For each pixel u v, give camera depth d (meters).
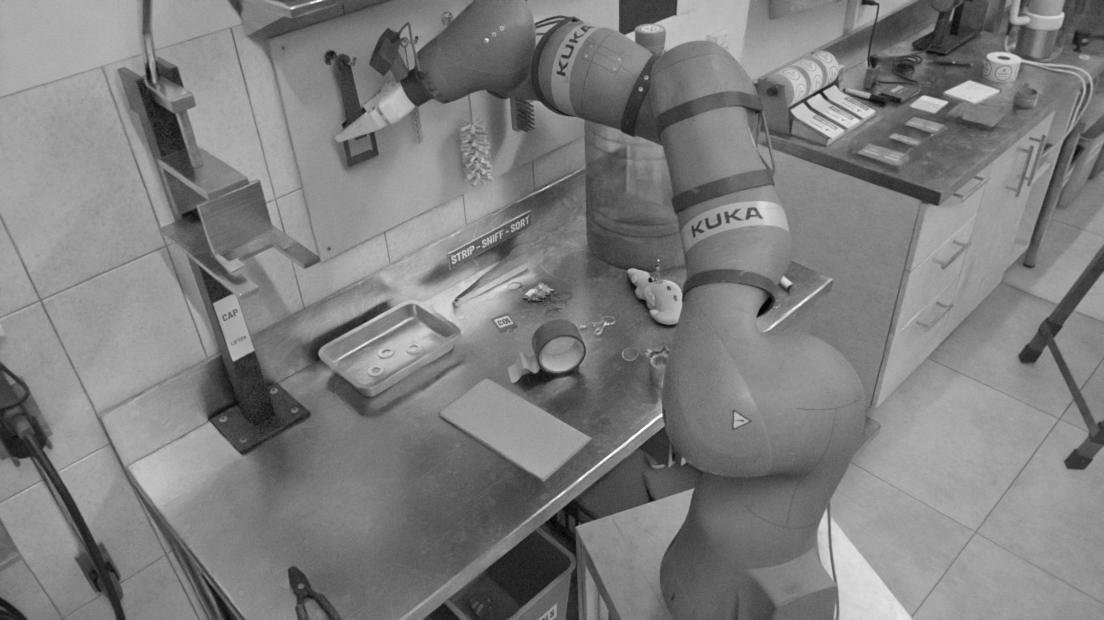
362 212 1.598
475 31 1.310
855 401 0.976
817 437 0.961
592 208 2.087
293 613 1.211
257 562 1.286
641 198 2.117
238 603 1.228
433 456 1.447
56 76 1.146
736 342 0.983
